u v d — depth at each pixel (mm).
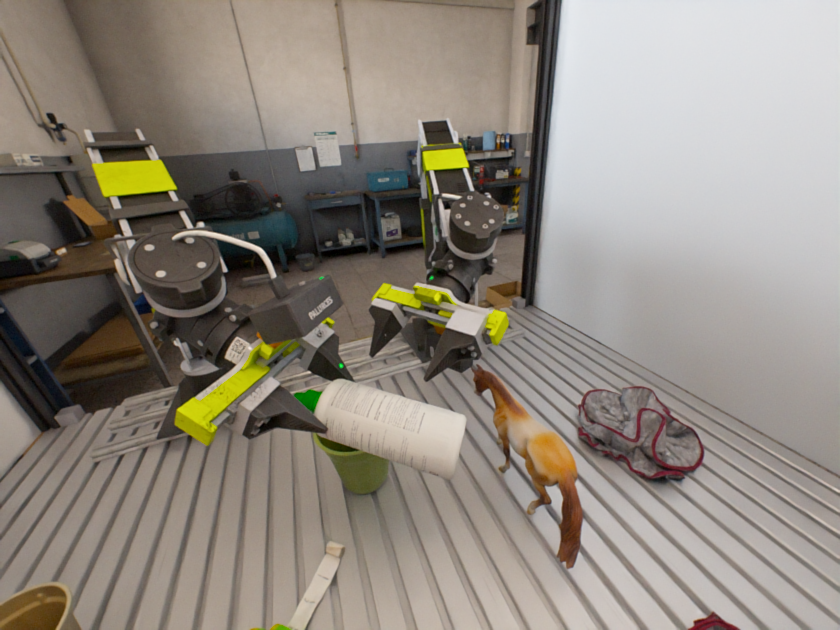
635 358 709
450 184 504
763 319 491
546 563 381
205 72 3746
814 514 409
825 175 405
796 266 446
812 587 345
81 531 459
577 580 364
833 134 392
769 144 445
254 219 4052
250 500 478
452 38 4485
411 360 744
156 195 389
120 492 504
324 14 3914
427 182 529
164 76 3641
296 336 263
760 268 482
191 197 4155
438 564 387
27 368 603
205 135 3965
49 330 2172
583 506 437
